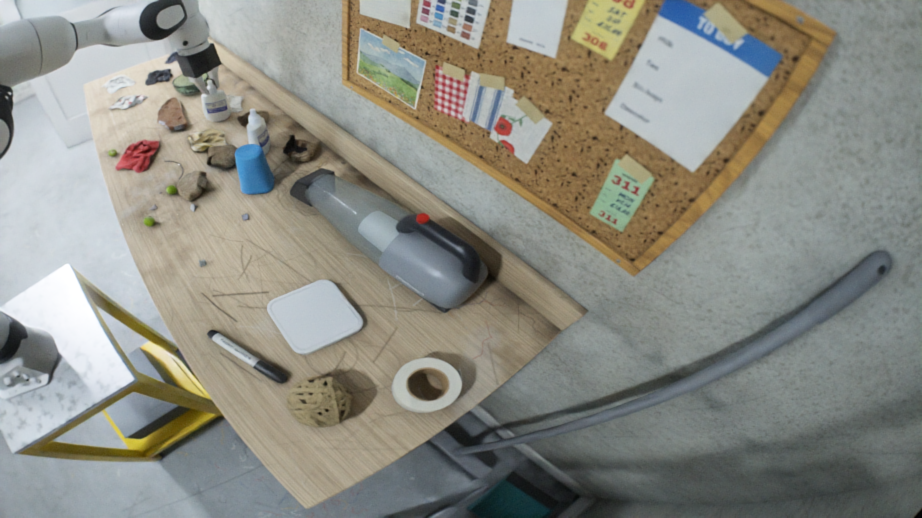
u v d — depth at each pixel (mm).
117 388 524
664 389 347
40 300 628
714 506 345
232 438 987
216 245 622
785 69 169
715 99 230
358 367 481
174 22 593
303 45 721
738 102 214
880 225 135
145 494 752
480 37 392
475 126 477
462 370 482
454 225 616
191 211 675
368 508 831
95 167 1936
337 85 704
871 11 88
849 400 152
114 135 845
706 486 369
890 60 91
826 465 152
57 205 1691
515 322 540
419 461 973
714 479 350
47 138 2146
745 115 215
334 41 632
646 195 331
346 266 609
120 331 1232
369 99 620
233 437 991
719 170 255
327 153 816
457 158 554
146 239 618
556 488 860
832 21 121
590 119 344
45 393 474
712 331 322
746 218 255
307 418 377
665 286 363
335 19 593
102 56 1809
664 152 295
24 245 1465
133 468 821
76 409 469
